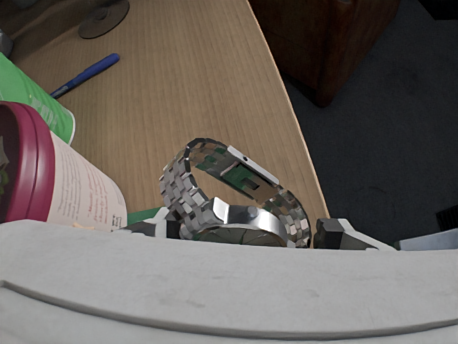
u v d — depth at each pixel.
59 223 0.131
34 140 0.118
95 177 0.179
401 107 1.080
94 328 0.054
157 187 0.221
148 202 0.218
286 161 0.209
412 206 0.955
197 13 0.276
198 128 0.230
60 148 0.143
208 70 0.248
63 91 0.270
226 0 0.276
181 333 0.056
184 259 0.079
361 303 0.062
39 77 0.297
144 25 0.285
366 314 0.058
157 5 0.294
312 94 1.167
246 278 0.072
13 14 0.398
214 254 0.082
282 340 0.055
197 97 0.240
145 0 0.302
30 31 0.347
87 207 0.157
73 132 0.252
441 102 1.052
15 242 0.077
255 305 0.062
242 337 0.055
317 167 1.068
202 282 0.069
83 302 0.058
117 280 0.067
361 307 0.060
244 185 0.148
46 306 0.057
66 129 0.241
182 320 0.056
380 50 1.183
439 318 0.053
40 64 0.306
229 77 0.241
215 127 0.228
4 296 0.056
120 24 0.295
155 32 0.277
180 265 0.076
